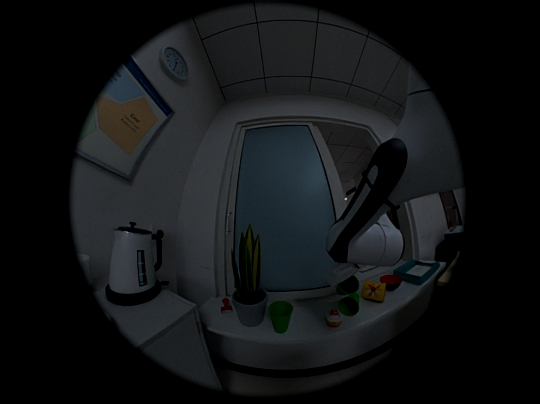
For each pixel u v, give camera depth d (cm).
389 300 15.0
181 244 46.2
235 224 52.3
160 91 23.8
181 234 48.2
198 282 38.7
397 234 10.2
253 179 59.4
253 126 75.9
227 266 44.8
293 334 17.0
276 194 54.9
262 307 24.3
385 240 11.0
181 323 10.4
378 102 67.7
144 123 23.2
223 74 64.1
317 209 49.9
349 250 14.0
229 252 47.1
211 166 60.5
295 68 61.2
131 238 13.5
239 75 68.7
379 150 7.0
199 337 12.0
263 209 53.2
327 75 61.7
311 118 70.7
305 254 43.9
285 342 14.7
